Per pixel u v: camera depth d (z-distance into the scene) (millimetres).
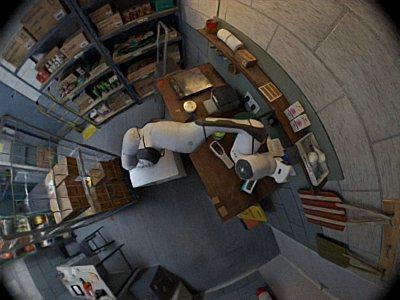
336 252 343
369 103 152
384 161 137
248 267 1407
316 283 573
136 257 1426
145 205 1620
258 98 740
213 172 839
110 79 1250
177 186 1686
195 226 1570
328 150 391
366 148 209
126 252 1436
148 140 440
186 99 957
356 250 230
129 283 1006
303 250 832
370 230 176
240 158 368
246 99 827
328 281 422
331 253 383
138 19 707
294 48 330
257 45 484
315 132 436
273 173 388
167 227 1560
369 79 119
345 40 125
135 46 1020
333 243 380
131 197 1481
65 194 568
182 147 398
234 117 555
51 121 1316
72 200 589
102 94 1400
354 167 279
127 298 768
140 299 847
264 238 1515
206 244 1511
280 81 499
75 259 980
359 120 213
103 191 1119
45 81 588
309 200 562
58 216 528
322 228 527
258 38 460
